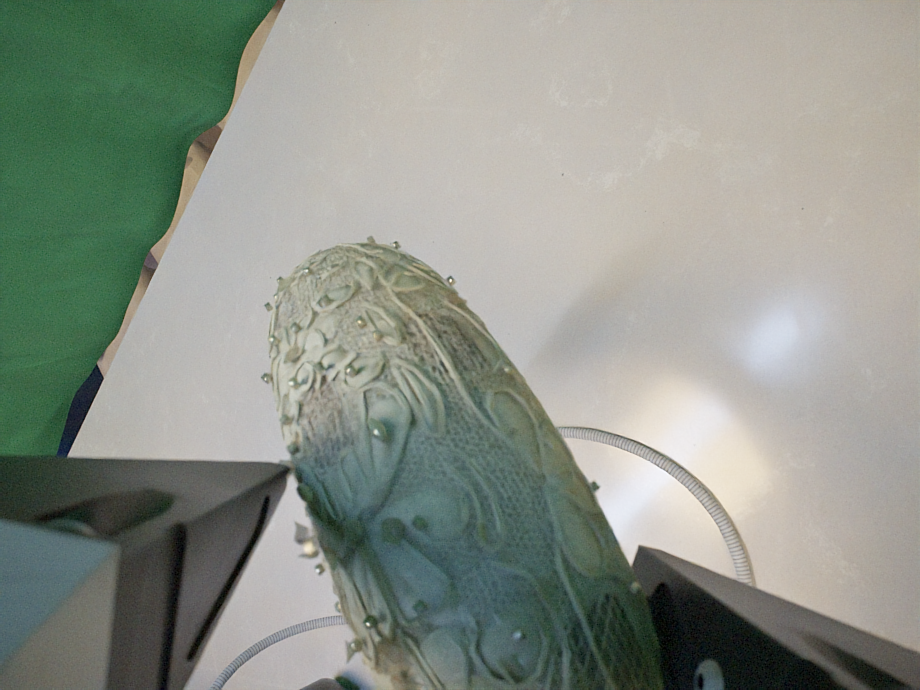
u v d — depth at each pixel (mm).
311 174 429
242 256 469
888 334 227
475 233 342
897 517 221
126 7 419
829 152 243
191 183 912
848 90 241
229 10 461
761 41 262
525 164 326
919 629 215
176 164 523
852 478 230
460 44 359
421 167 370
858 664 71
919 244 224
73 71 422
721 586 94
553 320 309
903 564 219
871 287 232
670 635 98
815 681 64
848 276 236
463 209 348
